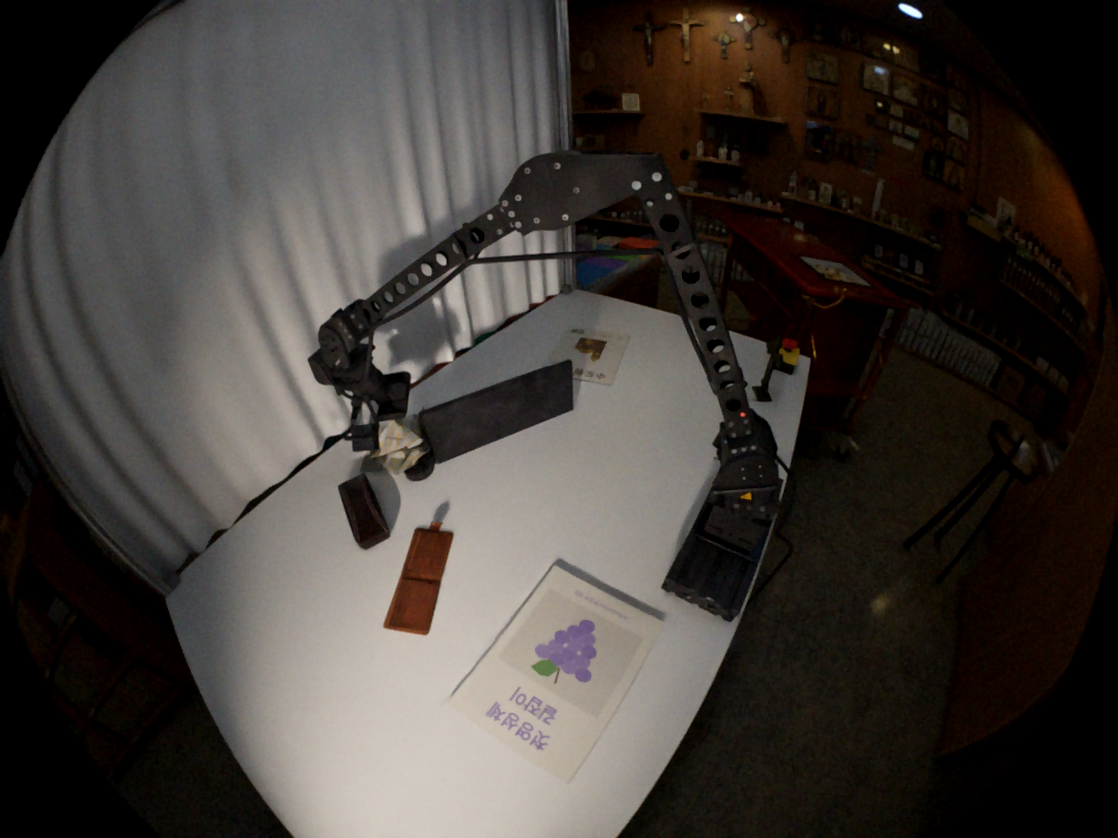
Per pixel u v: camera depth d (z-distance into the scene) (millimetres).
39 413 226
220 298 505
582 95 3007
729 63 2122
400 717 399
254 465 666
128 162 247
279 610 504
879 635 961
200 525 577
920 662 822
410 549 603
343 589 544
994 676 465
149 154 276
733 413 420
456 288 971
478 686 432
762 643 1048
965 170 1366
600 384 926
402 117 624
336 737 364
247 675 408
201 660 406
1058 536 415
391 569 576
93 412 333
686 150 2850
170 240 382
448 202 828
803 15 1435
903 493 1410
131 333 379
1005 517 995
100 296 300
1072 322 937
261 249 535
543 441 789
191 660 400
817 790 621
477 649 479
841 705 818
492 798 322
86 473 335
